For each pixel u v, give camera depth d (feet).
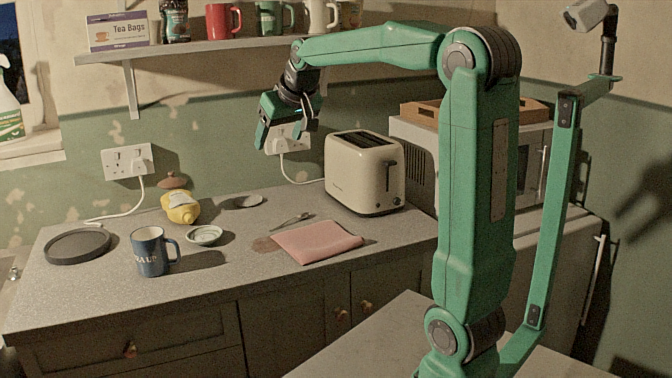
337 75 4.908
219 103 4.497
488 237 1.669
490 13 5.446
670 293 3.827
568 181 2.158
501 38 1.482
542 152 4.288
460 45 1.478
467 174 1.576
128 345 2.980
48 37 3.658
